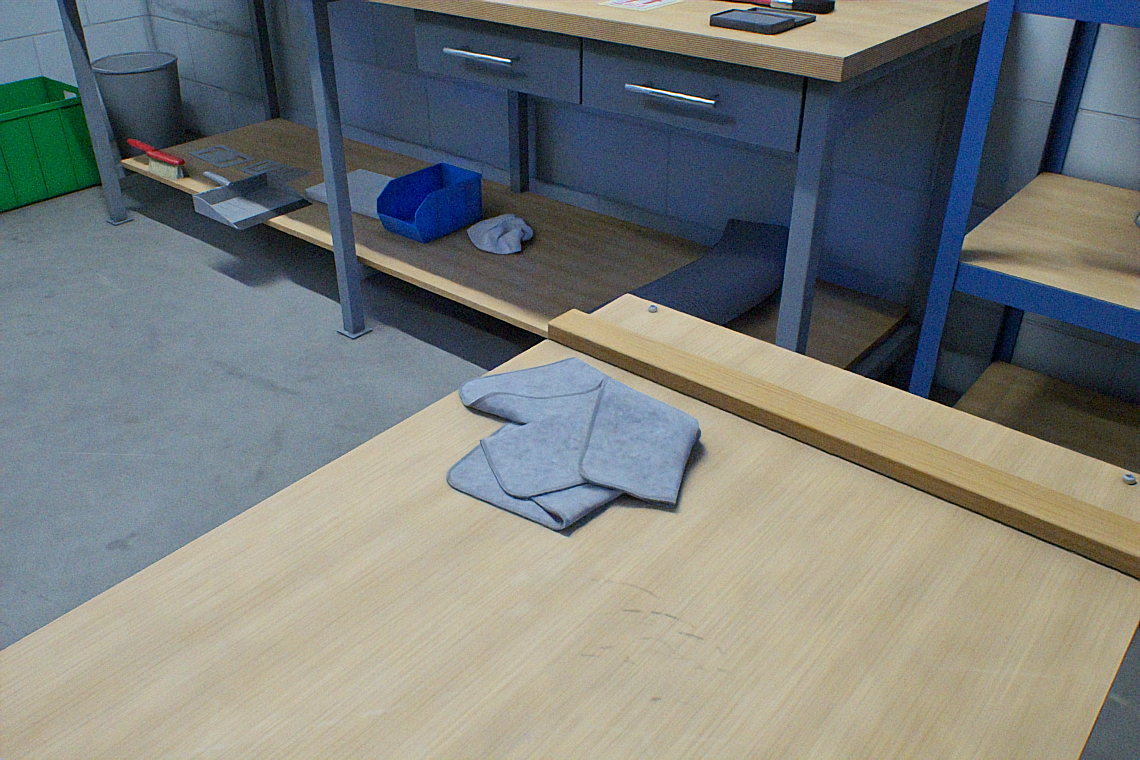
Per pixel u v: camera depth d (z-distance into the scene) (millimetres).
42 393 2243
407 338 2461
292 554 673
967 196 1475
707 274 2185
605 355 894
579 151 2672
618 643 601
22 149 3204
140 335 2483
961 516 704
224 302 2642
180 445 2060
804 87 1413
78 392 2246
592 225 2580
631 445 752
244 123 3706
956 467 725
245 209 2684
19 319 2564
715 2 1657
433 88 2948
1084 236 1615
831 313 2140
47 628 612
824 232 2281
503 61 1710
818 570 656
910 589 640
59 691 568
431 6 1772
